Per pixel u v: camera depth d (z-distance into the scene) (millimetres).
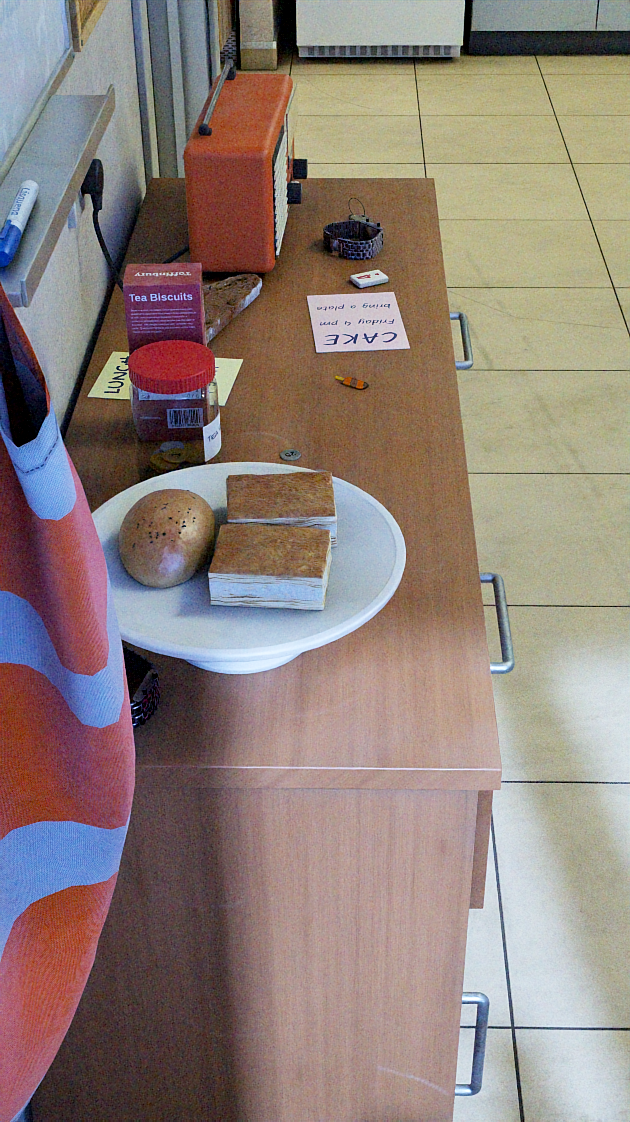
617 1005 1909
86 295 1647
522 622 2585
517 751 2310
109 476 1392
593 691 2429
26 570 752
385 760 1065
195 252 1739
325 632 1063
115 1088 1300
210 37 2989
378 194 1988
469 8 5417
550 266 3851
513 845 2144
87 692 752
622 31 5382
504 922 2025
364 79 5201
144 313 1362
